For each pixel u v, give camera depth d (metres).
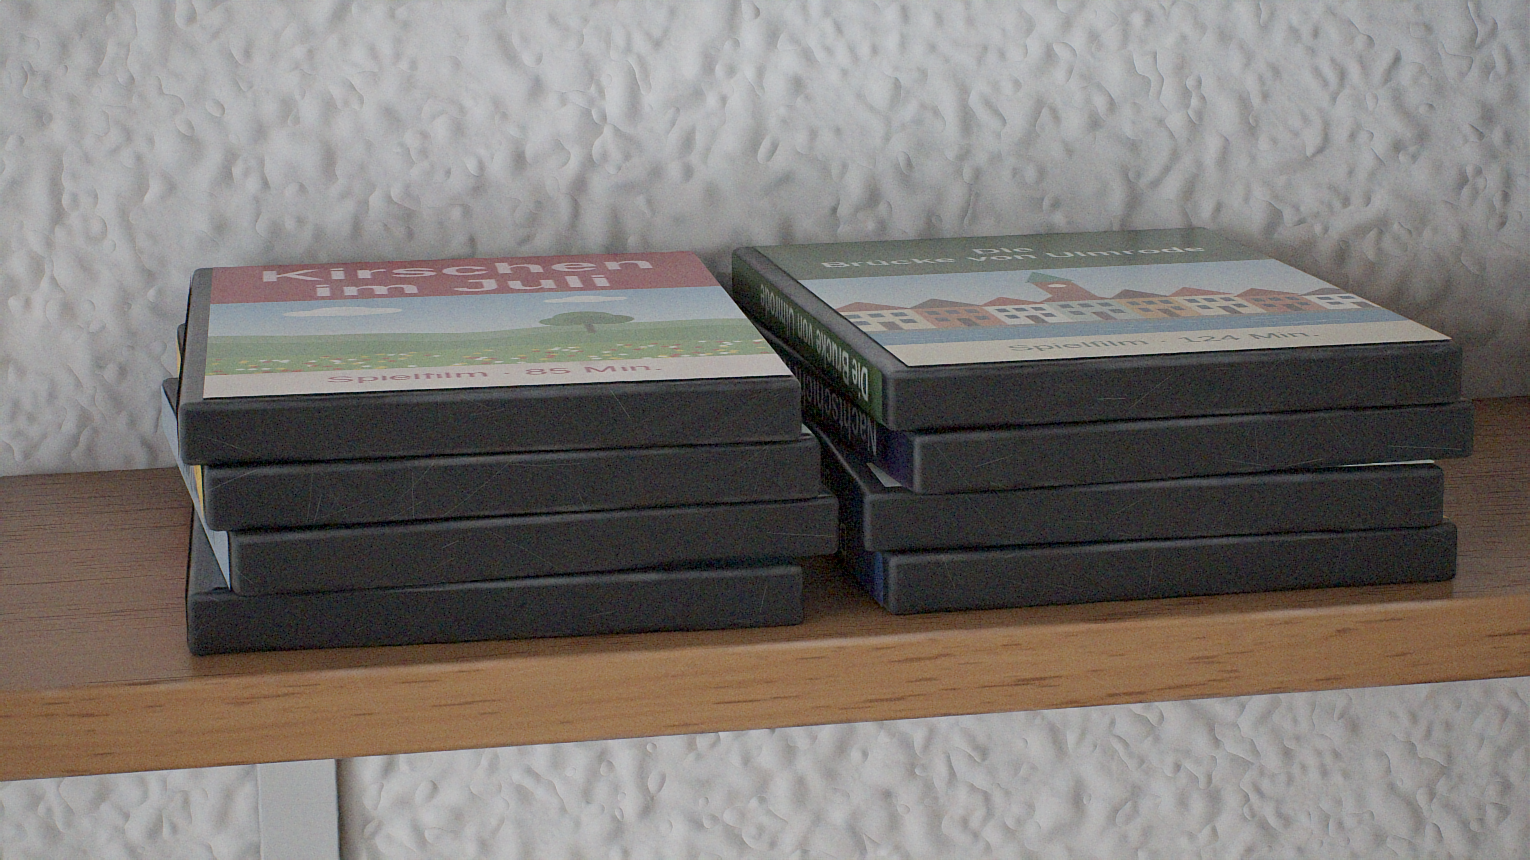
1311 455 0.794
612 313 0.846
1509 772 1.045
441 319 0.841
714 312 0.845
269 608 0.755
